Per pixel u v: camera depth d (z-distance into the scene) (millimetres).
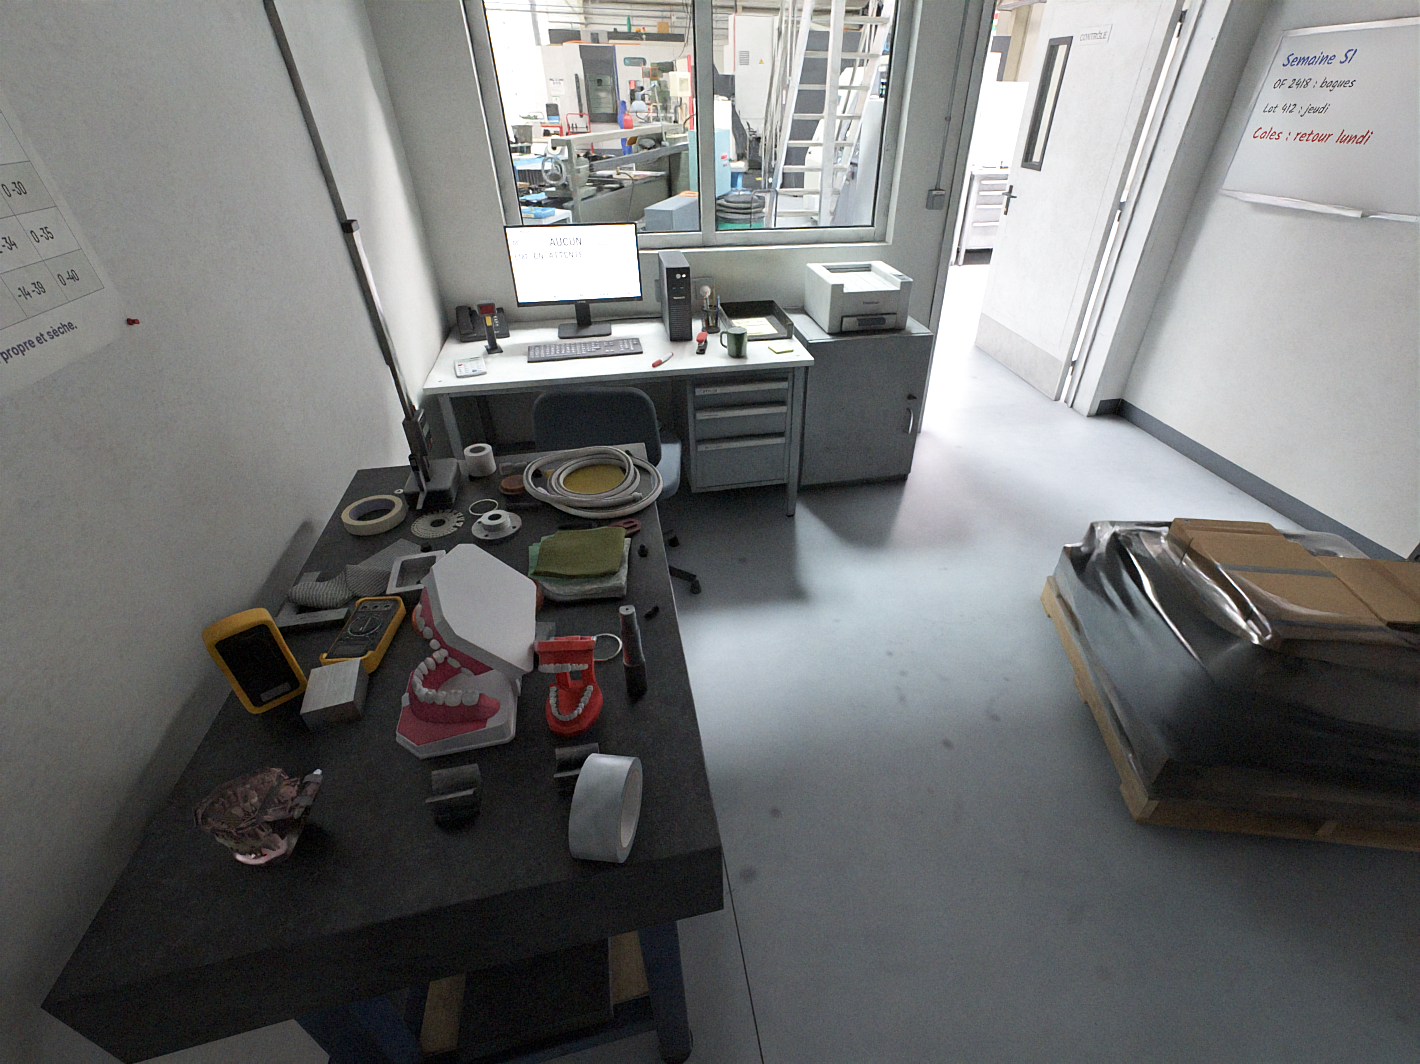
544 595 1031
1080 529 2836
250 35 1361
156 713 872
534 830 730
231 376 1127
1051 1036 1320
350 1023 895
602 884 706
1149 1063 1291
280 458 1252
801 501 2989
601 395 1779
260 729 838
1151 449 3480
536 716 862
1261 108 2853
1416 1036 1349
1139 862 1617
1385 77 2431
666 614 1033
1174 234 3292
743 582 2500
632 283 2601
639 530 1218
